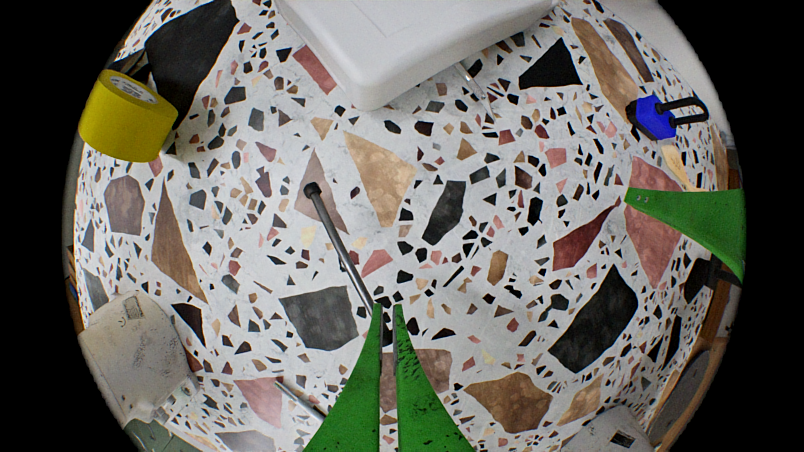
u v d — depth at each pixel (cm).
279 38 23.5
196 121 24.1
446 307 27.3
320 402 28.1
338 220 26.0
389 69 17.2
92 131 11.4
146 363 20.3
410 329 27.4
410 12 16.9
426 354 27.8
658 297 28.9
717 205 5.5
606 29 24.5
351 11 16.3
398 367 11.9
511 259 27.1
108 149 13.7
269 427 28.4
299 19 17.8
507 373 28.6
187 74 23.2
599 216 27.1
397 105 25.0
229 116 24.3
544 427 30.2
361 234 26.2
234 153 24.7
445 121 25.4
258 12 22.9
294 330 27.0
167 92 23.3
